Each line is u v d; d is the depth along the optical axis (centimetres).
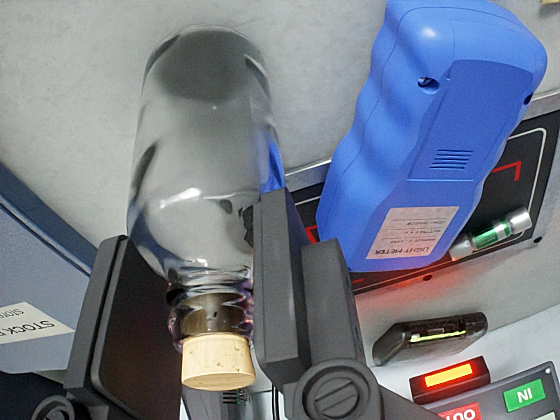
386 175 14.9
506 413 26.1
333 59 14.9
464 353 49.1
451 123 13.2
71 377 6.8
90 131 15.7
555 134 19.3
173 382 9.4
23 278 20.4
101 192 18.6
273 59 14.6
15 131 14.9
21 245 18.1
